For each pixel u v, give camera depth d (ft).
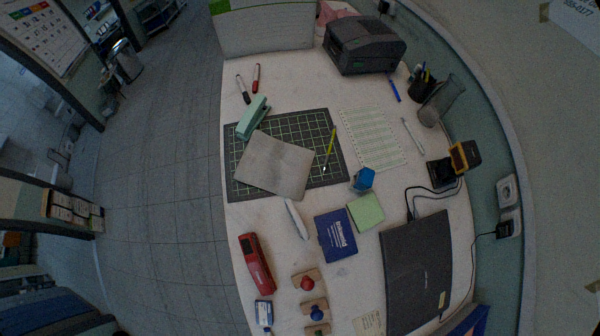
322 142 1.540
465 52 0.951
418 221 1.251
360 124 1.624
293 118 1.618
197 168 3.987
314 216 1.341
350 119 1.638
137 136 4.297
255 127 1.551
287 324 1.034
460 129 1.445
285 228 1.306
